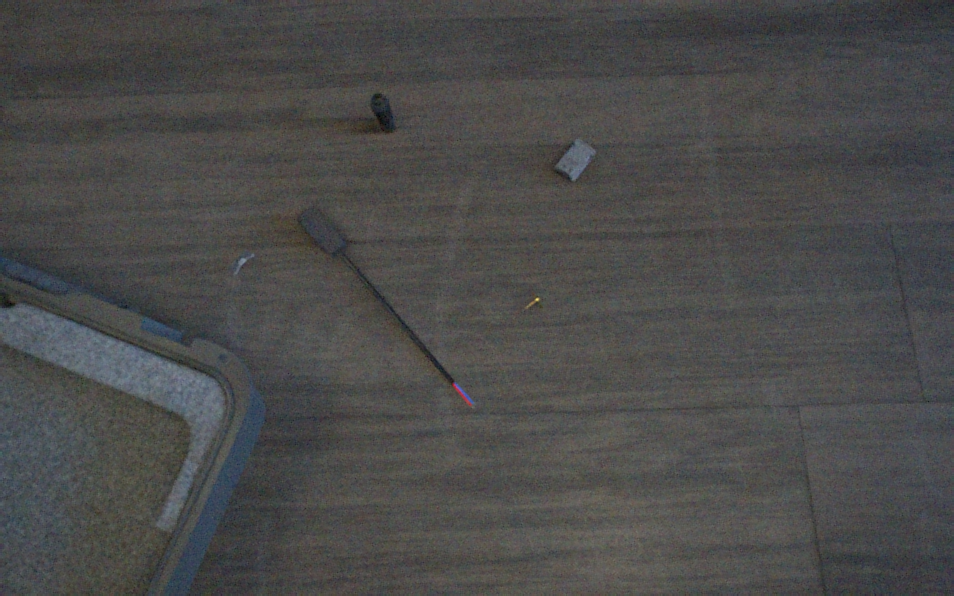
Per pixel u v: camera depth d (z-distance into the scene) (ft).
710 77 2.307
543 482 1.958
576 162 2.194
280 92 2.345
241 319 2.123
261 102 2.337
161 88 2.366
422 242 2.174
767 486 1.934
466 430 2.006
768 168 2.207
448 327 2.094
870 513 1.905
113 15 2.457
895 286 2.084
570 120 2.278
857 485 1.927
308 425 2.025
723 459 1.959
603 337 2.070
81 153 2.305
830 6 2.370
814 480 1.934
